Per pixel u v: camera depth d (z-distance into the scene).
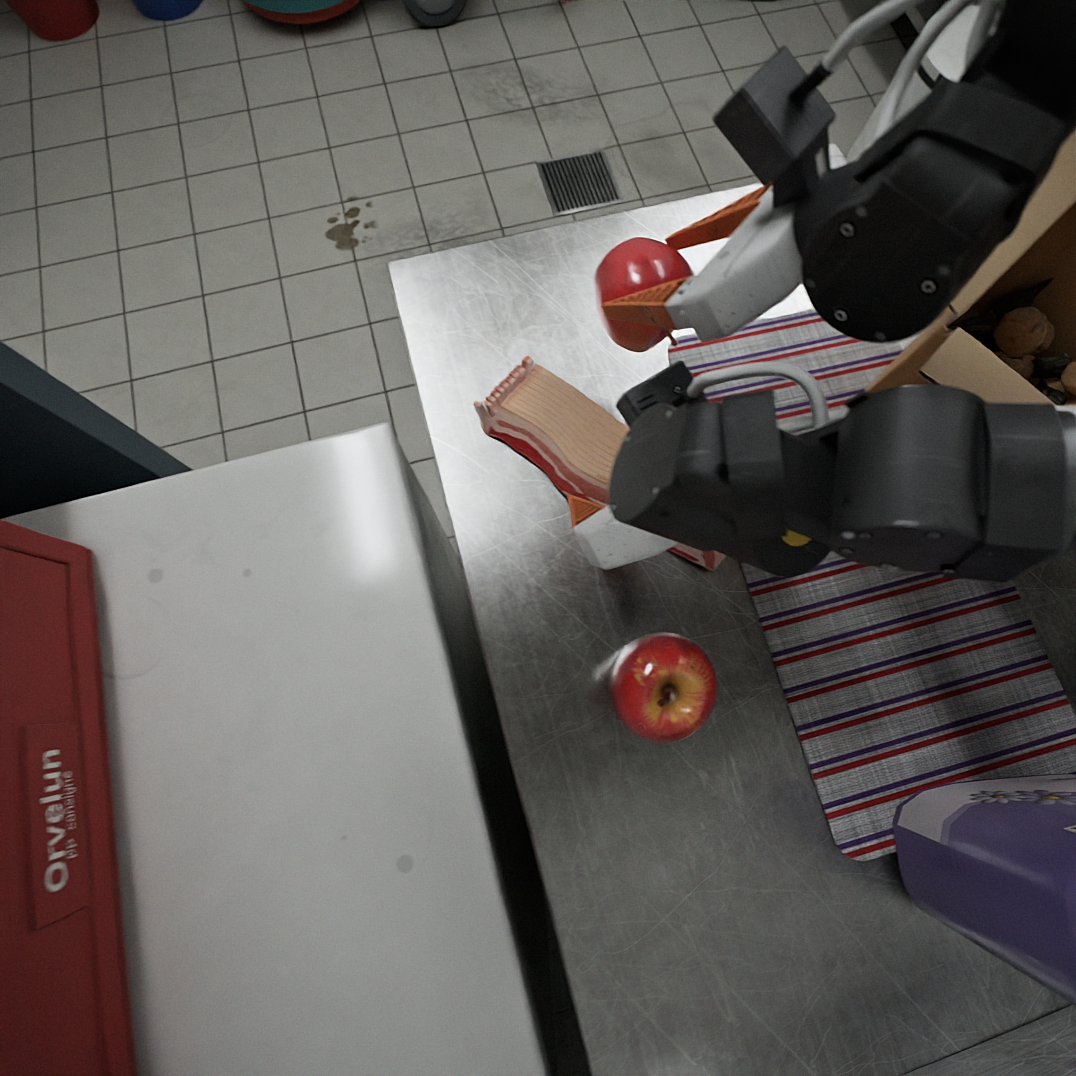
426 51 1.810
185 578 0.495
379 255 1.597
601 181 1.681
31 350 1.496
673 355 0.550
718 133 1.744
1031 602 0.495
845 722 0.463
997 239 0.231
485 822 0.453
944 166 0.196
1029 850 0.323
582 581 0.492
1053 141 0.187
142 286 1.555
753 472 0.234
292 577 0.498
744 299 0.311
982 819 0.368
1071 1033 0.388
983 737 0.462
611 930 0.422
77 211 1.617
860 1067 0.402
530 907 0.622
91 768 0.428
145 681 0.472
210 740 0.461
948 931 0.426
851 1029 0.408
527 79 1.787
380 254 1.598
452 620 0.628
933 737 0.461
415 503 0.571
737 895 0.430
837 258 0.237
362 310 1.548
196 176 1.659
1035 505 0.195
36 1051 0.331
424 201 1.650
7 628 0.392
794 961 0.419
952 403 0.214
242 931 0.425
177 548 0.502
